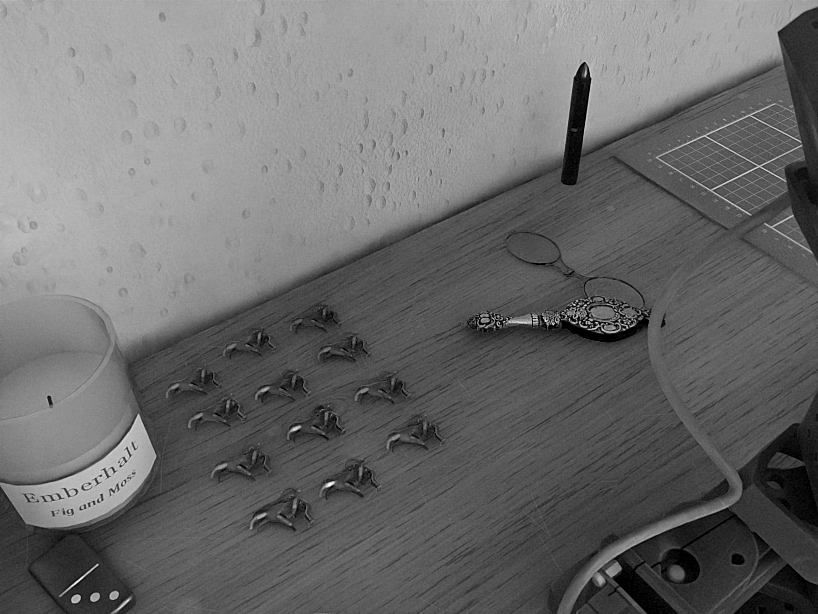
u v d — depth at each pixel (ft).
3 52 1.097
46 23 1.108
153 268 1.445
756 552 0.891
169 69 1.250
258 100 1.375
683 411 0.916
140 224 1.377
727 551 0.893
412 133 1.630
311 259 1.664
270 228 1.552
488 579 1.136
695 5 1.937
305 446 1.314
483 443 1.308
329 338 1.493
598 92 1.908
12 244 1.262
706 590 0.861
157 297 1.487
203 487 1.262
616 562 0.884
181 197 1.395
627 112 2.022
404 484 1.255
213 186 1.421
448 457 1.290
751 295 1.545
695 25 1.983
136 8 1.168
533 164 1.918
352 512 1.221
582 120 1.710
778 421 1.324
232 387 1.411
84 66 1.171
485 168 1.824
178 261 1.468
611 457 1.281
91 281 1.384
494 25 1.594
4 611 1.121
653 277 1.591
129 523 1.218
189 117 1.317
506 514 1.211
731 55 2.152
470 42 1.583
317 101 1.448
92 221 1.321
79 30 1.139
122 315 1.463
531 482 1.251
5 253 1.263
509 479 1.257
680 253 1.642
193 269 1.499
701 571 0.877
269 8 1.291
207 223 1.458
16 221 1.244
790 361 1.419
